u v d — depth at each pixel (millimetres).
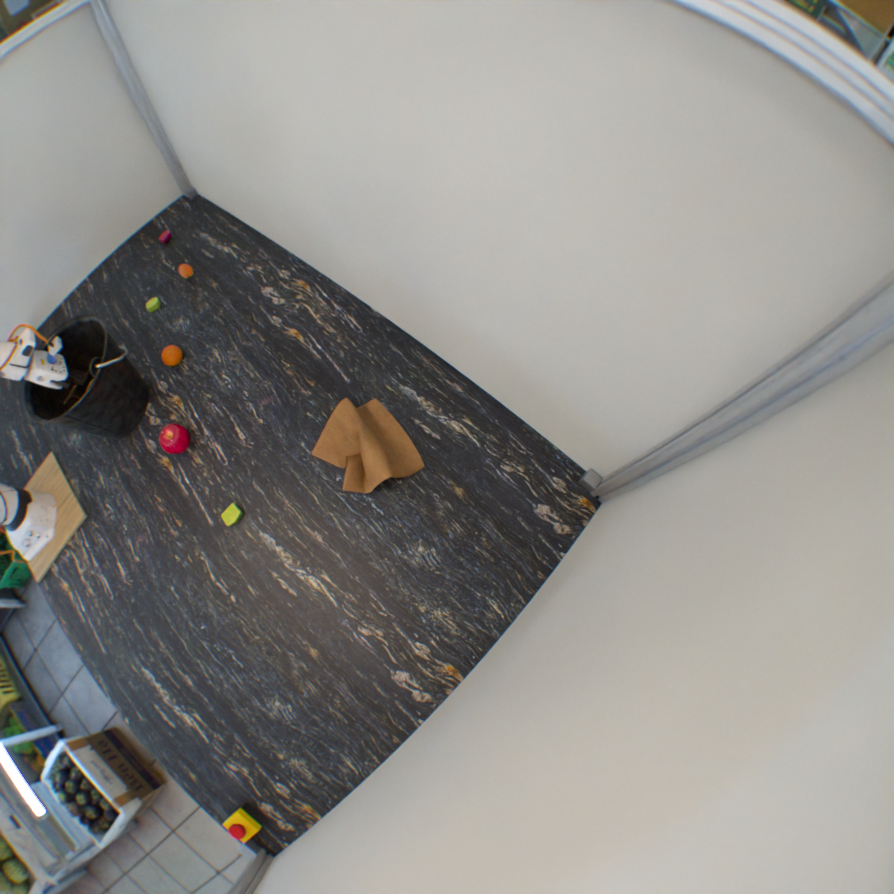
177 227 1238
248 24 438
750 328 379
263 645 828
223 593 862
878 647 115
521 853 225
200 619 840
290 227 1029
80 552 875
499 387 956
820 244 245
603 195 396
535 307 648
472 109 405
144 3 462
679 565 398
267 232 1167
